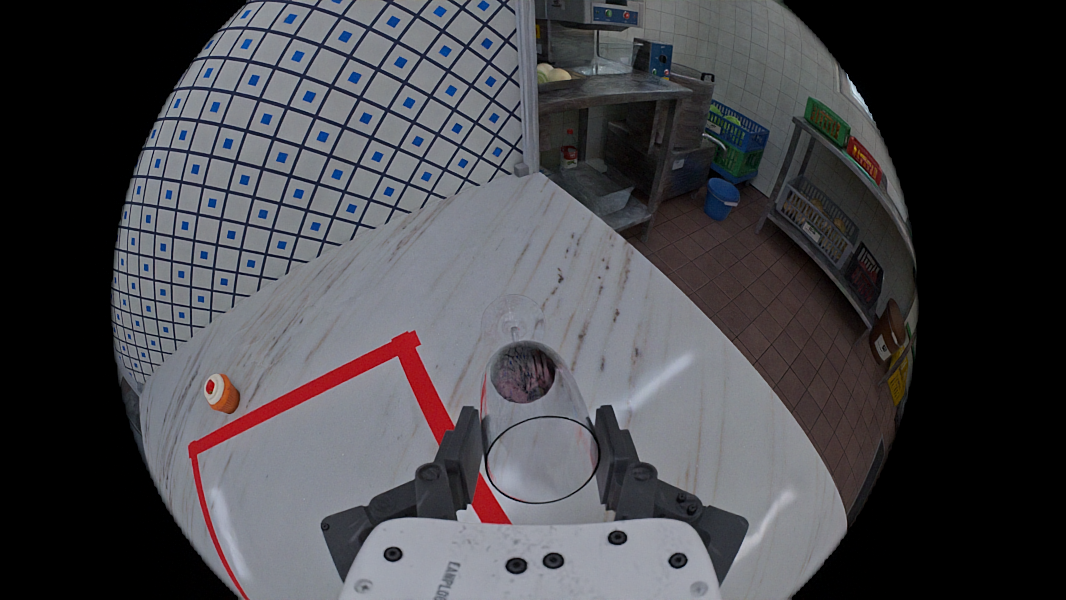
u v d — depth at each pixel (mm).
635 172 1757
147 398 412
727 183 1726
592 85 925
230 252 512
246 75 306
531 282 578
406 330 530
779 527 274
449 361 492
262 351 514
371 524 88
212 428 405
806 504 279
